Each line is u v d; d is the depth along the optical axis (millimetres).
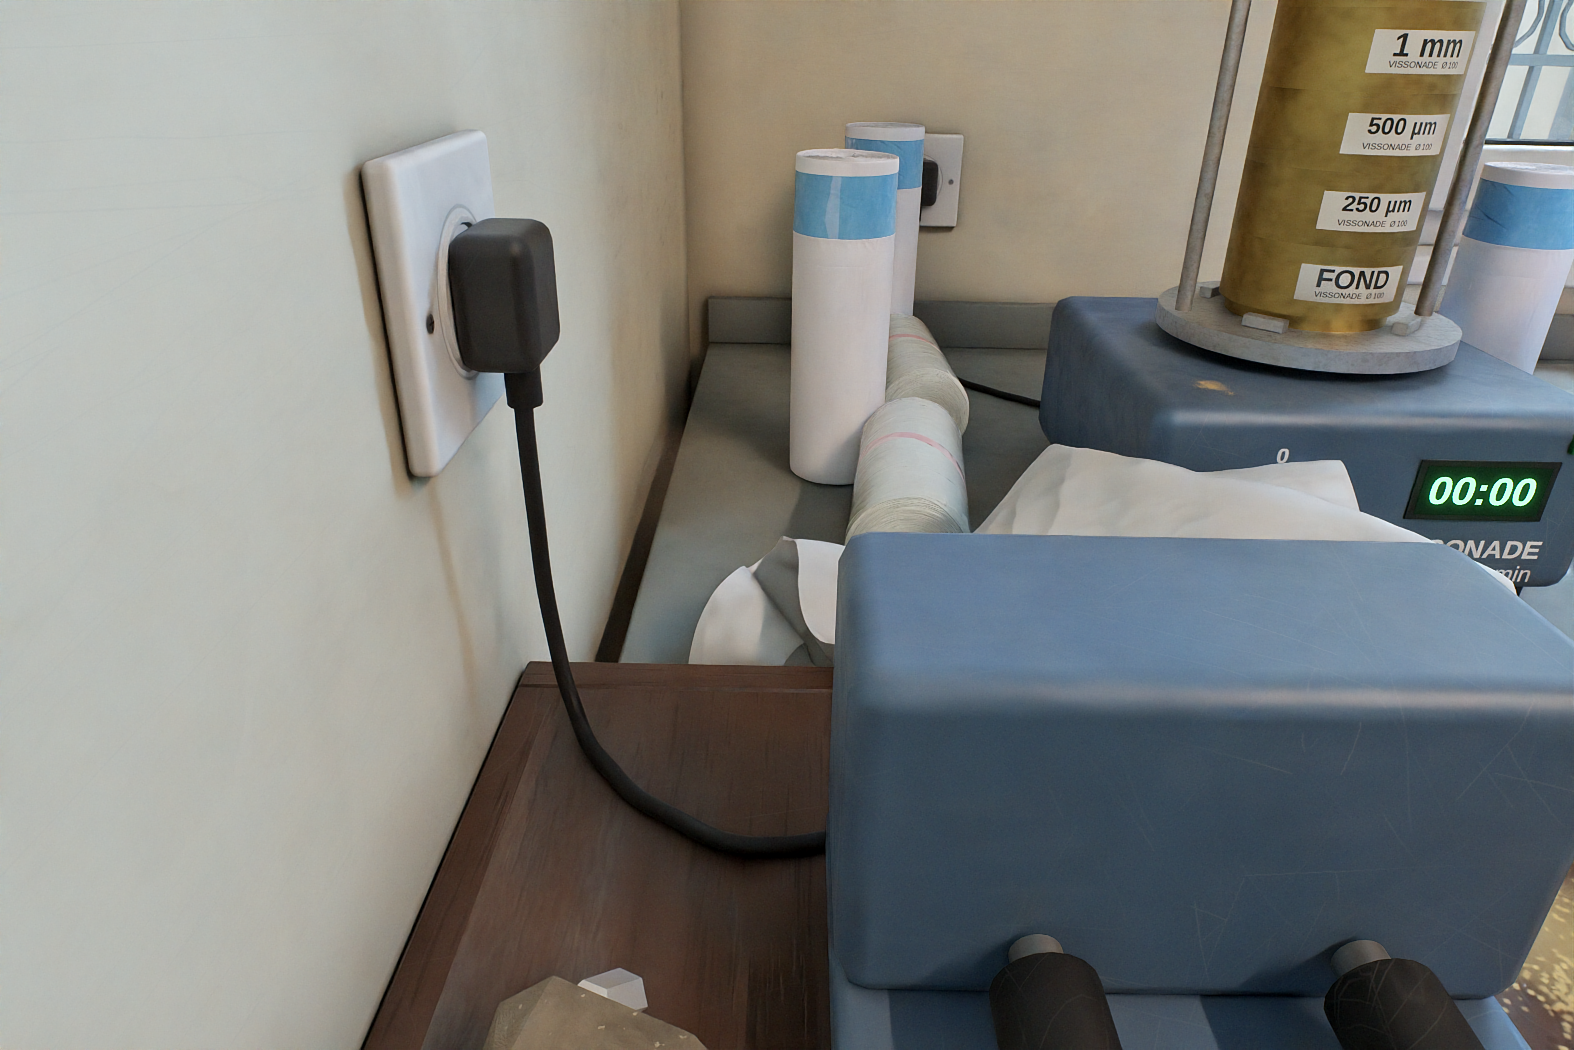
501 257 279
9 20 139
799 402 705
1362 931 225
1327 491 476
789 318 1018
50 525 148
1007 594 229
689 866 314
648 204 736
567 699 368
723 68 931
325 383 234
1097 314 689
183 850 182
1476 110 573
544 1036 220
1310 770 205
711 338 1027
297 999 227
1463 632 218
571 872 311
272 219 209
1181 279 616
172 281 176
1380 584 236
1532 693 201
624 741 368
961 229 994
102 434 159
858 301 661
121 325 163
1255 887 220
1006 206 984
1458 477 537
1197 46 921
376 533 265
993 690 200
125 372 164
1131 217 988
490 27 353
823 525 663
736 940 289
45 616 147
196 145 182
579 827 328
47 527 148
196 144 182
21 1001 144
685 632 545
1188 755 204
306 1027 231
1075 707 200
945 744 203
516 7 385
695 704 388
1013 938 227
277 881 217
